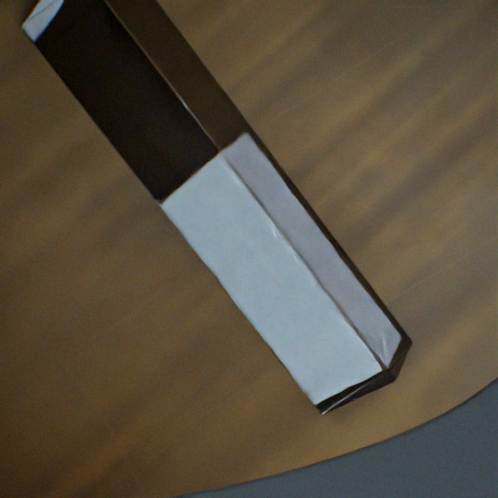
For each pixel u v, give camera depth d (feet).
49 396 0.737
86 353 0.743
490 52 0.812
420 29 0.799
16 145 0.732
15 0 0.732
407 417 0.797
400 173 0.796
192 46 0.760
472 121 0.809
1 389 0.730
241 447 0.768
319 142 0.781
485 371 0.811
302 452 0.778
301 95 0.778
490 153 0.812
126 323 0.749
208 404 0.762
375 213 0.791
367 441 0.789
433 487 0.168
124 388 0.749
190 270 0.759
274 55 0.774
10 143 0.731
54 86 0.738
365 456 0.176
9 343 0.731
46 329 0.736
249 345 0.769
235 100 0.767
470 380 0.808
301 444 0.778
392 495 0.165
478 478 0.172
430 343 0.801
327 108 0.783
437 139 0.802
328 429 0.783
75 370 0.741
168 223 0.756
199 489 0.761
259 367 0.771
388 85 0.794
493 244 0.813
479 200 0.810
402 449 0.179
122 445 0.748
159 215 0.754
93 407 0.744
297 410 0.777
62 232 0.739
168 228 0.756
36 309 0.735
